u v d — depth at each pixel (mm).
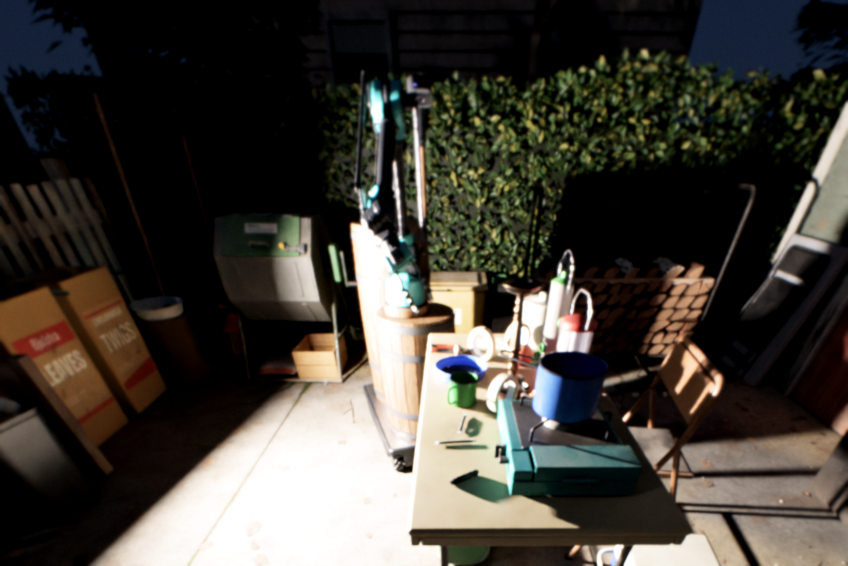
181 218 2966
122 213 2914
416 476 941
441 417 1146
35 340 1961
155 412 2619
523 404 1042
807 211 2681
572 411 878
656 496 891
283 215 2437
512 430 951
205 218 2819
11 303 1850
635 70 2403
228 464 2205
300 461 2230
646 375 3089
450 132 2665
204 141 2713
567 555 1695
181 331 2795
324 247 2700
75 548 1742
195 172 2690
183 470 2162
